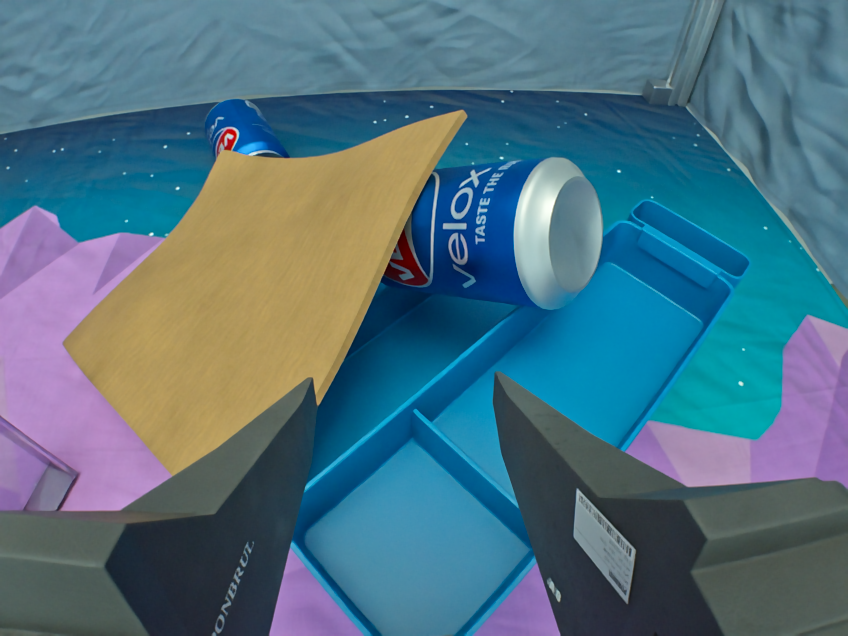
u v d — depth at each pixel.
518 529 0.182
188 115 0.556
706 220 0.450
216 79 0.559
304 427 0.109
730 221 0.452
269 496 0.089
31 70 0.495
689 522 0.050
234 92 0.580
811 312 0.377
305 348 0.206
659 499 0.056
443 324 0.298
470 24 0.544
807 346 0.353
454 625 0.164
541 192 0.173
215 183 0.389
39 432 0.286
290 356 0.209
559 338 0.250
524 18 0.537
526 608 0.237
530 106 0.581
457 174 0.205
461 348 0.287
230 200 0.364
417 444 0.211
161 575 0.053
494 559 0.180
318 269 0.231
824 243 0.409
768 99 0.464
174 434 0.215
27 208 0.440
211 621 0.065
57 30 0.470
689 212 0.457
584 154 0.514
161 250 0.364
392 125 0.539
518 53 0.572
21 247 0.402
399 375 0.274
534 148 0.517
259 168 0.369
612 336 0.252
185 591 0.058
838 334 0.362
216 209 0.367
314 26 0.522
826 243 0.407
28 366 0.319
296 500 0.104
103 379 0.264
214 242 0.328
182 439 0.210
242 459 0.083
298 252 0.255
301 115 0.552
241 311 0.255
